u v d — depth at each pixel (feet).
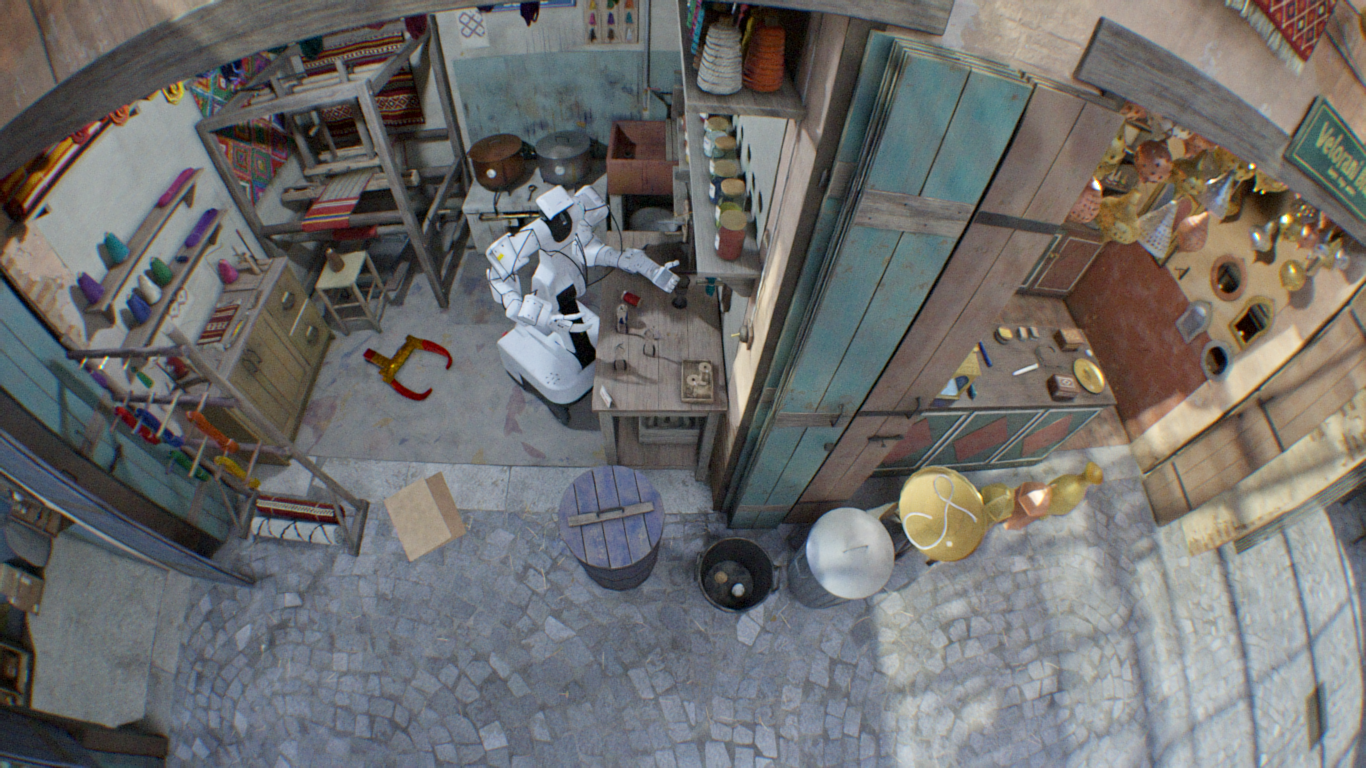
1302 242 3.835
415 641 7.148
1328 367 4.383
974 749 6.454
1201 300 7.640
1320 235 3.643
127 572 6.668
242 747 5.506
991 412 7.305
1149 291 9.213
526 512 8.571
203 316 7.284
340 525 7.468
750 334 5.335
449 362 10.022
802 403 5.138
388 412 9.448
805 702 7.031
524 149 11.603
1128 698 6.607
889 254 3.456
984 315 4.124
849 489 7.424
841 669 7.323
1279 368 5.661
